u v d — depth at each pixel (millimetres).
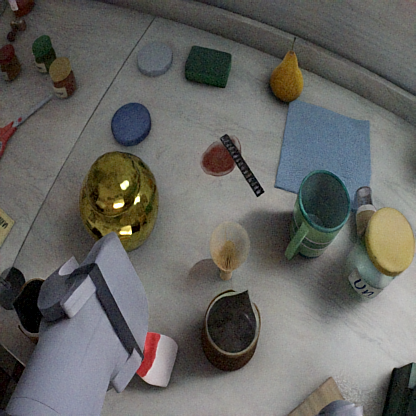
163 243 644
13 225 658
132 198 547
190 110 764
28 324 543
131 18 898
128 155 594
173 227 656
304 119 751
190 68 772
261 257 632
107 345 271
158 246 642
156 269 624
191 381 547
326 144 726
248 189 687
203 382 546
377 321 576
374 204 671
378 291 538
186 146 727
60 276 310
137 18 897
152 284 613
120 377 283
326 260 627
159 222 660
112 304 292
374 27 664
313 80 803
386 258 485
